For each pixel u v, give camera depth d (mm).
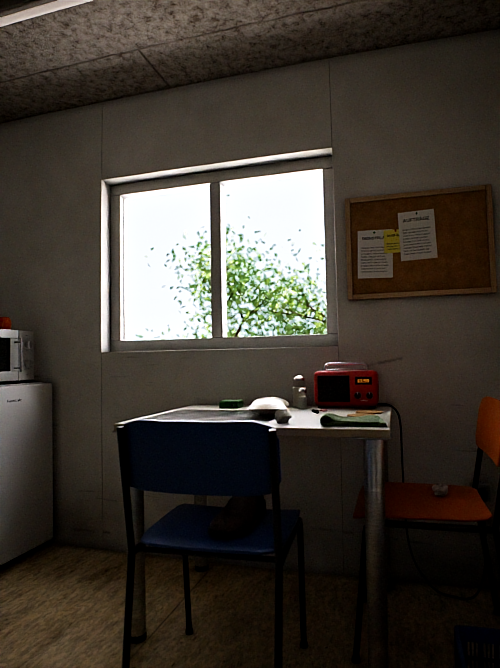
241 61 2225
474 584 1936
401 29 2012
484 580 1926
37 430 2395
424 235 2039
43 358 2575
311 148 2212
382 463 1416
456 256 2000
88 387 2488
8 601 1890
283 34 2039
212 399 2293
